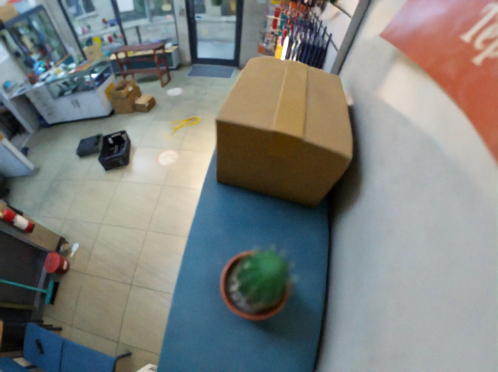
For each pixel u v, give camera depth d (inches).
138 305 74.94
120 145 91.87
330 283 13.63
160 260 78.78
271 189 13.80
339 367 10.03
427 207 5.58
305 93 9.82
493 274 2.73
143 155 90.41
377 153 8.96
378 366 7.05
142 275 77.45
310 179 11.54
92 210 83.64
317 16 15.16
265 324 12.65
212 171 15.03
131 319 73.77
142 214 83.03
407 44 3.79
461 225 3.96
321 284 13.23
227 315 12.75
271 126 8.95
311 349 12.31
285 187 13.10
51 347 53.74
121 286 76.37
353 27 7.89
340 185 13.85
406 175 6.73
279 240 13.85
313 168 10.56
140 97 93.97
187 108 98.94
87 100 81.70
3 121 86.76
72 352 53.77
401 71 5.33
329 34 12.22
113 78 82.60
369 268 9.38
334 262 13.57
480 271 3.19
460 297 3.86
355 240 11.16
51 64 60.71
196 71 110.79
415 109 5.28
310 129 9.02
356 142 11.35
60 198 85.51
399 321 6.56
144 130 94.72
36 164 92.01
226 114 9.11
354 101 11.02
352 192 11.96
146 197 84.84
